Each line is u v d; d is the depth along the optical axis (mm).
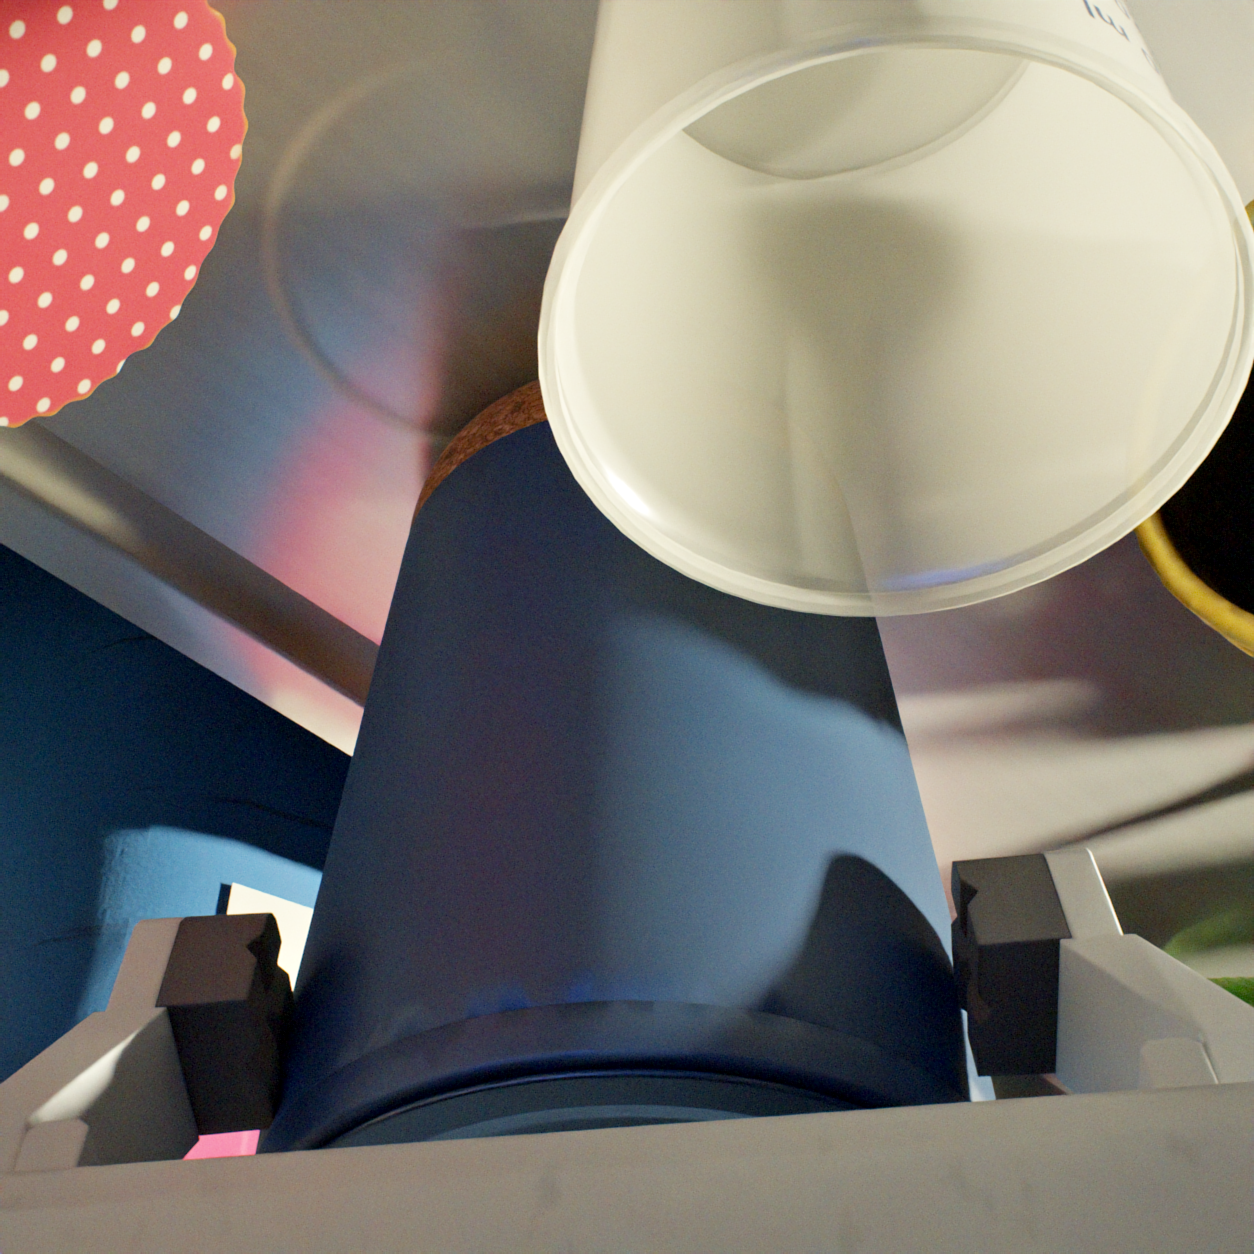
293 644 316
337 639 321
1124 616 319
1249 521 273
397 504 301
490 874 205
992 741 340
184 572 305
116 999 199
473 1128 192
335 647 321
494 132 256
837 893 207
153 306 224
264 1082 203
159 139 211
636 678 224
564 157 259
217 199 223
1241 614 236
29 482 291
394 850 217
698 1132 164
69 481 295
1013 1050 203
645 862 202
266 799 369
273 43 247
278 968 217
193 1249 156
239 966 202
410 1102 190
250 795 368
